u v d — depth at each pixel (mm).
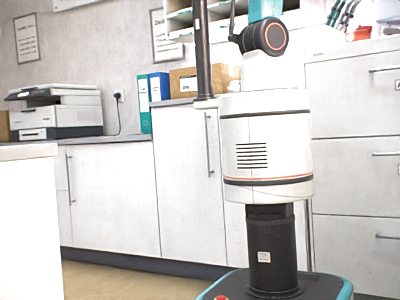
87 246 2682
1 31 3665
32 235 1040
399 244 1754
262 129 1383
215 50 2626
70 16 3235
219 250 2185
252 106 1386
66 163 2660
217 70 2237
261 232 1477
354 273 1856
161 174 2336
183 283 2284
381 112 1746
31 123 2873
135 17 2922
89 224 2657
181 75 2342
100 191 2585
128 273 2507
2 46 3668
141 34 2908
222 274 2259
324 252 1915
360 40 1765
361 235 1827
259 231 1481
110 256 2669
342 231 1866
